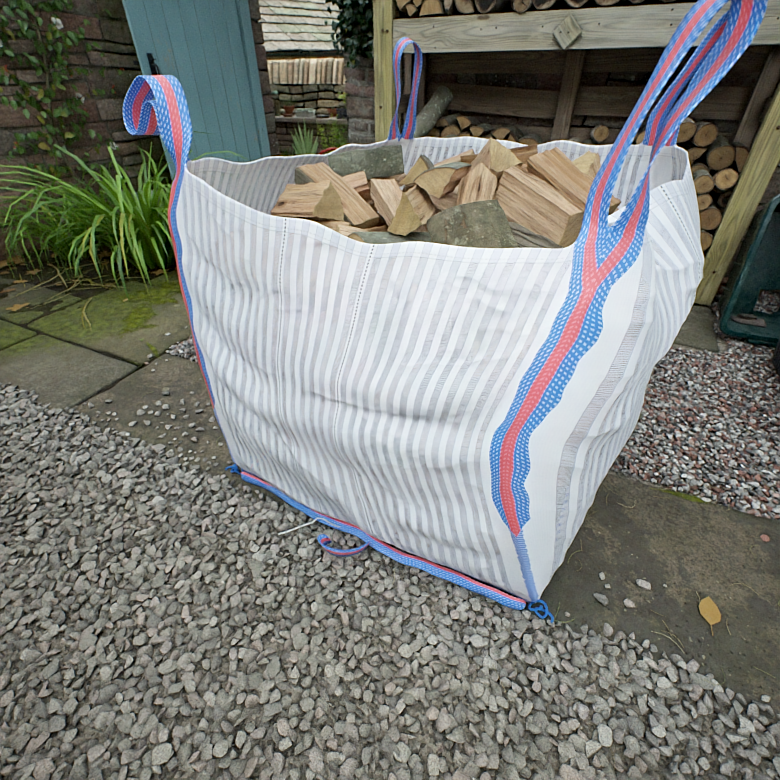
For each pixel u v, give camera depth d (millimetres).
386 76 2361
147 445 1456
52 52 2854
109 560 1114
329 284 714
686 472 1335
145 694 864
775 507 1235
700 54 998
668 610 989
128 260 2676
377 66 2354
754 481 1304
